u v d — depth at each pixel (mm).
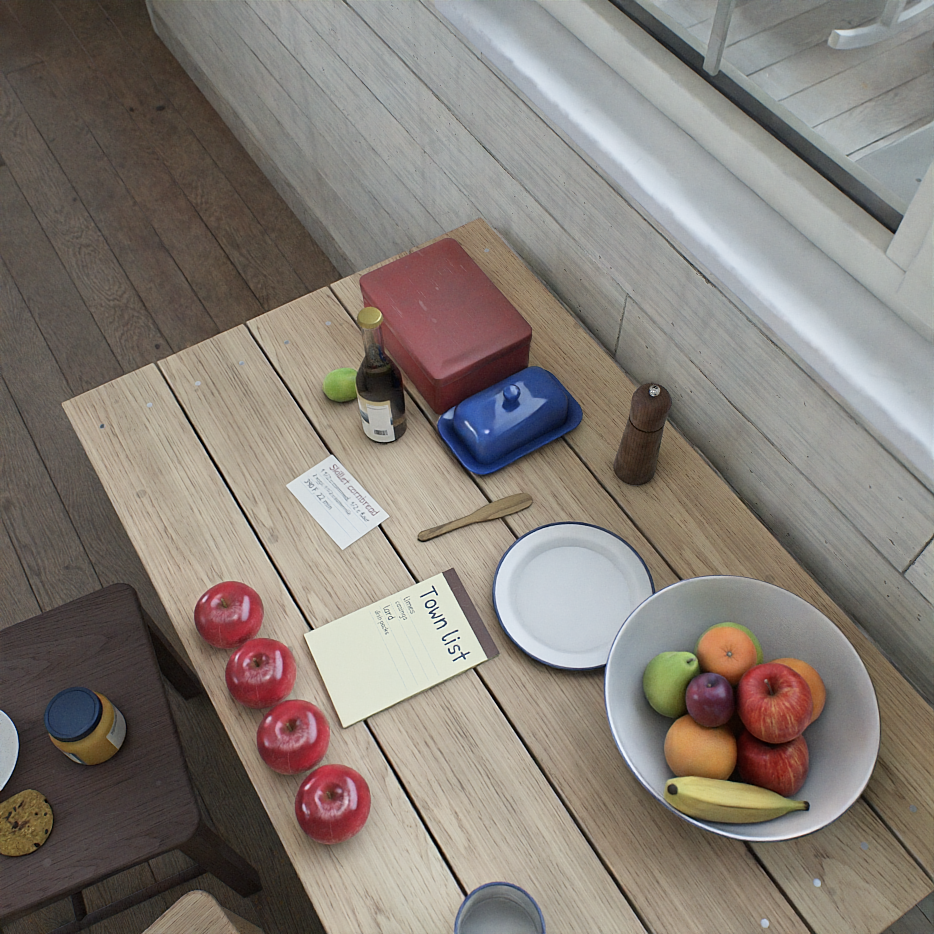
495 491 1277
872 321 972
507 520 1253
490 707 1119
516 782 1073
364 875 1021
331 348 1408
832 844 1038
